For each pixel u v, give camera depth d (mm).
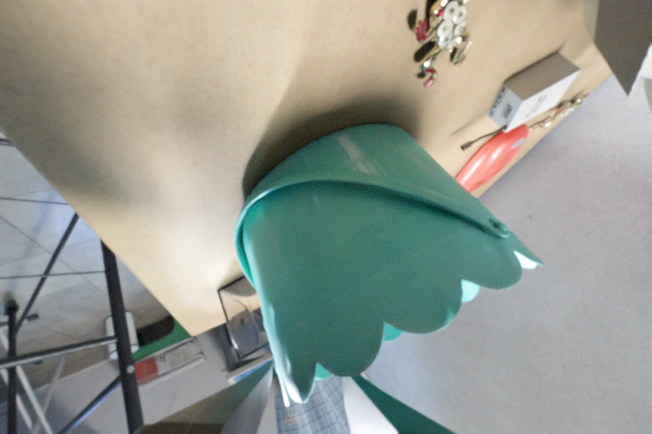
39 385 2397
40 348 2068
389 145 186
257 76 132
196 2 99
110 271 758
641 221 356
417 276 137
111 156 132
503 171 461
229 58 120
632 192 355
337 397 1002
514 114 241
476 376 688
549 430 554
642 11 104
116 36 97
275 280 174
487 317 609
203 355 2494
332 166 175
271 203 184
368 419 125
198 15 103
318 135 185
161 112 126
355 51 146
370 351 131
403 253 143
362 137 187
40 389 2392
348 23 132
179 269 244
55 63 96
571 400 499
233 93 134
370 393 132
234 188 190
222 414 103
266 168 189
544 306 494
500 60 209
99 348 2547
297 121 167
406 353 946
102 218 160
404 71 173
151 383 2508
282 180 174
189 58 113
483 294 601
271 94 144
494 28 179
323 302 148
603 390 449
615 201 372
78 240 1383
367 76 163
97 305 1944
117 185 146
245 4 107
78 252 1450
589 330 442
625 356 410
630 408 423
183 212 187
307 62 138
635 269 374
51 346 2118
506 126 257
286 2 112
